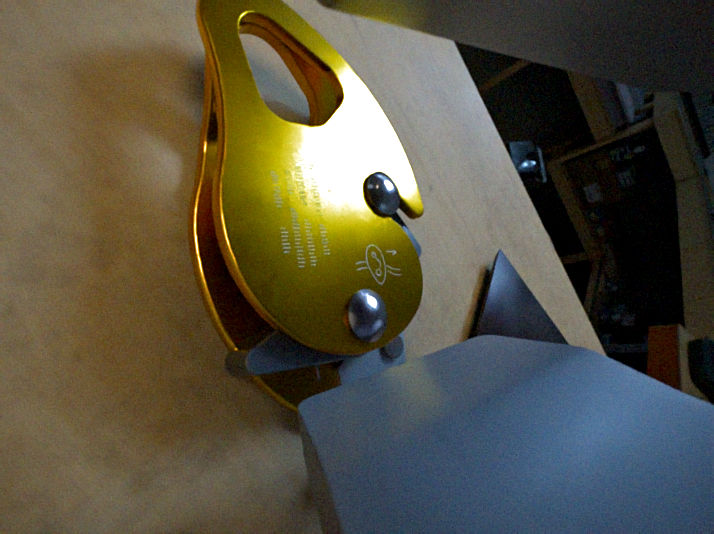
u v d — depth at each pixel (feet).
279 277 0.266
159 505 0.250
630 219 8.444
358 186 0.342
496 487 0.168
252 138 0.276
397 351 0.391
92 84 0.276
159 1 0.326
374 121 0.379
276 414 0.319
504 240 0.682
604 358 0.271
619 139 6.188
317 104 0.391
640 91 6.362
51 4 0.269
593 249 7.027
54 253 0.241
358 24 0.518
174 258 0.290
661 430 0.210
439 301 0.509
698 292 3.723
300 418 0.225
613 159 6.087
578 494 0.168
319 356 0.293
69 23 0.275
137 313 0.265
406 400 0.230
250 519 0.287
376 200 0.345
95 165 0.267
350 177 0.338
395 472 0.170
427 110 0.595
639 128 5.604
